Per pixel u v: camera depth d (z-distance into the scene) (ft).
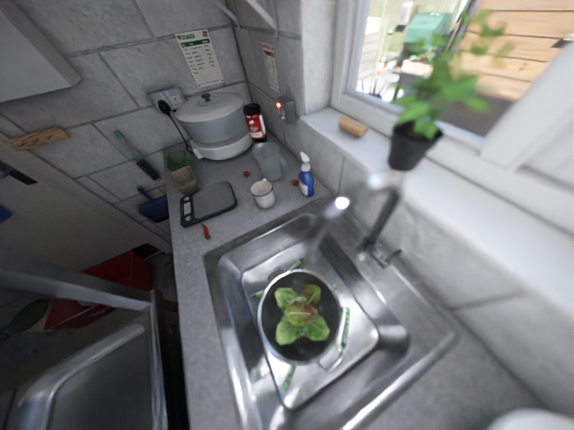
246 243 1.945
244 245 1.950
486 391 1.117
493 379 1.146
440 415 1.074
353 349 1.726
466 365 1.197
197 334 1.452
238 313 1.678
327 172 2.163
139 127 3.051
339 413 1.113
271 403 1.379
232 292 1.808
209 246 1.961
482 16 0.765
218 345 1.393
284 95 2.205
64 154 2.832
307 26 1.477
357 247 1.763
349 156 1.526
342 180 1.944
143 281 4.512
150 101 2.893
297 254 2.395
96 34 2.229
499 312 1.059
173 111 3.043
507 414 0.831
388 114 1.533
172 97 2.867
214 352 1.367
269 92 2.645
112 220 3.878
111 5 2.143
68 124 2.633
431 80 0.931
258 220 2.124
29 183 2.927
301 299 1.898
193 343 1.416
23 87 1.962
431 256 1.324
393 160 1.274
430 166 1.315
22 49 1.809
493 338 1.171
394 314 1.415
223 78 3.141
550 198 0.916
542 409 1.052
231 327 1.454
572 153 0.844
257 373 1.418
